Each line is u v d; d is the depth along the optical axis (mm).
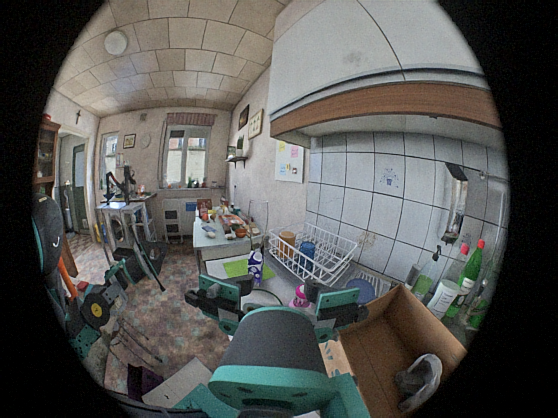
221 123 2271
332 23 137
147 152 1452
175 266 1318
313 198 716
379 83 133
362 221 456
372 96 166
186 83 1102
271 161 1082
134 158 1269
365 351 88
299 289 280
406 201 267
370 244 409
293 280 419
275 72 454
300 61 312
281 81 421
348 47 147
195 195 2216
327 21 145
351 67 169
